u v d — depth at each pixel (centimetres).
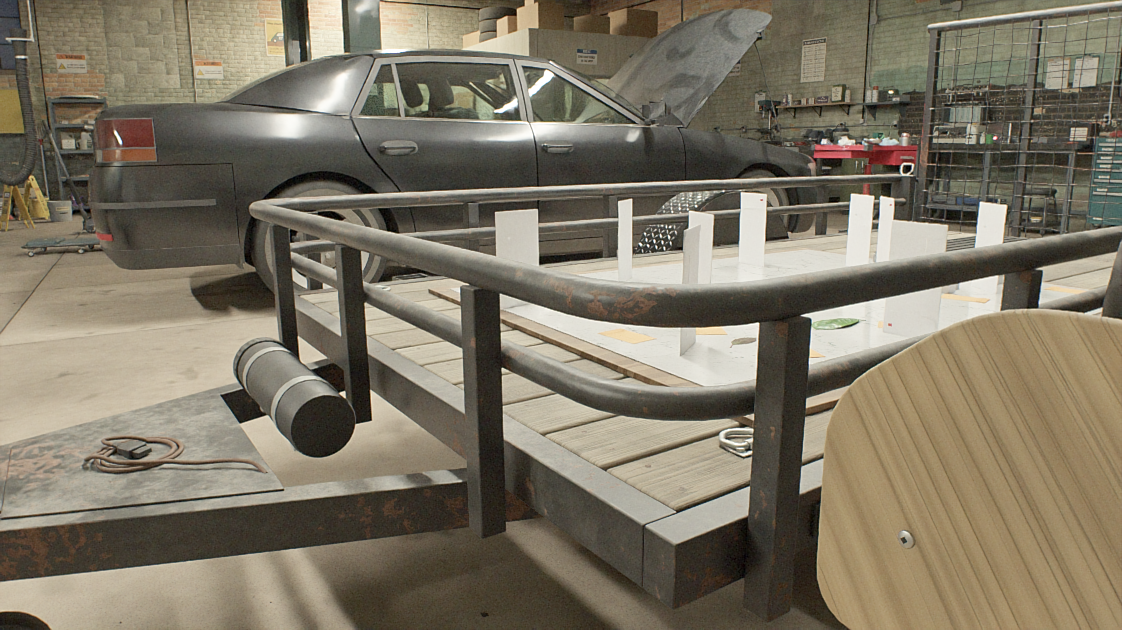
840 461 42.4
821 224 334.3
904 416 39.0
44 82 1076.4
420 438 222.3
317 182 381.9
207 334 351.3
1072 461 32.1
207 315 392.7
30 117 528.4
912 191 361.7
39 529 94.7
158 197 348.6
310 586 146.1
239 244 368.3
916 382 38.4
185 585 145.9
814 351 136.7
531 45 1052.4
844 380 84.8
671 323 67.9
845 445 42.1
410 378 127.8
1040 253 98.9
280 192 376.4
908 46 894.5
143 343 335.2
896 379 39.4
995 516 34.9
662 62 577.2
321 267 158.6
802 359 73.0
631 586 145.8
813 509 85.2
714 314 67.2
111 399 258.2
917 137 868.5
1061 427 32.5
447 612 137.8
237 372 141.2
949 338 36.9
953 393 36.7
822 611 136.6
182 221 354.7
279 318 175.3
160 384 275.1
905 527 38.9
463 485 108.6
